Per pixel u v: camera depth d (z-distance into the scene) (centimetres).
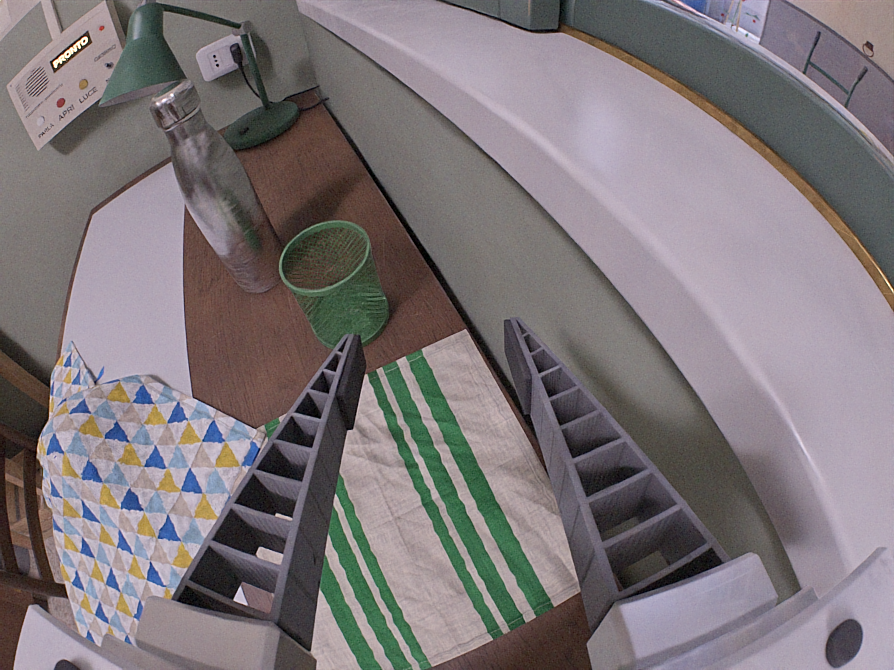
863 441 6.5
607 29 17.6
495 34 19.7
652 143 12.8
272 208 51.3
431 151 31.6
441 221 38.0
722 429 9.9
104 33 33.9
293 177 54.7
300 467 8.5
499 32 20.0
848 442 6.6
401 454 33.7
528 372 10.0
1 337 64.1
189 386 37.9
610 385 21.5
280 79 69.9
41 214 54.8
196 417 35.7
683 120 14.0
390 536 30.2
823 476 6.4
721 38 11.4
